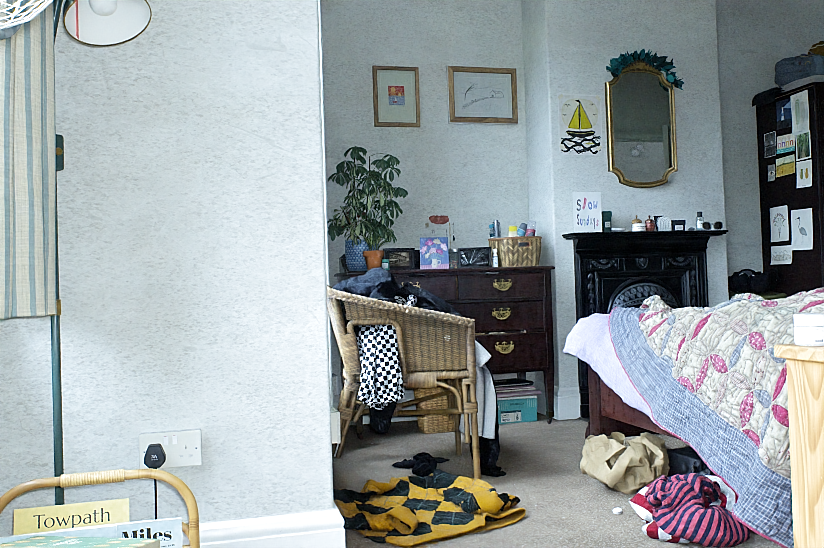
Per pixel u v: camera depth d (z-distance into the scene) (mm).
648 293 4186
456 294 3885
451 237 4351
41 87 1532
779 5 4931
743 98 4845
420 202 4312
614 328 2771
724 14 4829
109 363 1878
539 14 4254
